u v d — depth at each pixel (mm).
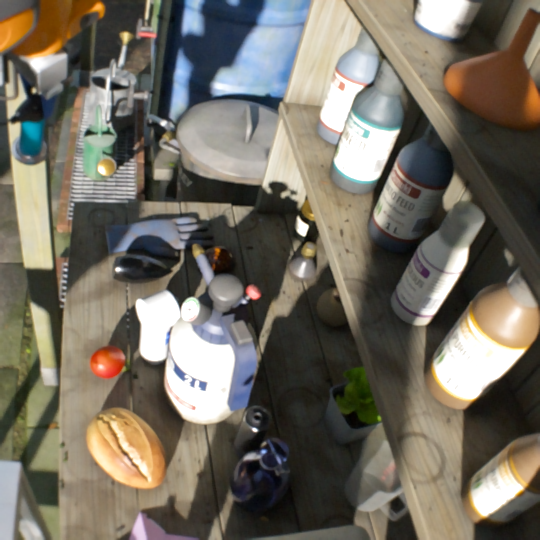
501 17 781
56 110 2859
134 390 951
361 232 910
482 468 604
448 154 791
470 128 568
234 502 855
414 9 809
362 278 837
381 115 870
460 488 627
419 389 718
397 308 793
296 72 1097
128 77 2714
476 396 684
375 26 726
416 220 843
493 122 594
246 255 1249
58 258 2123
